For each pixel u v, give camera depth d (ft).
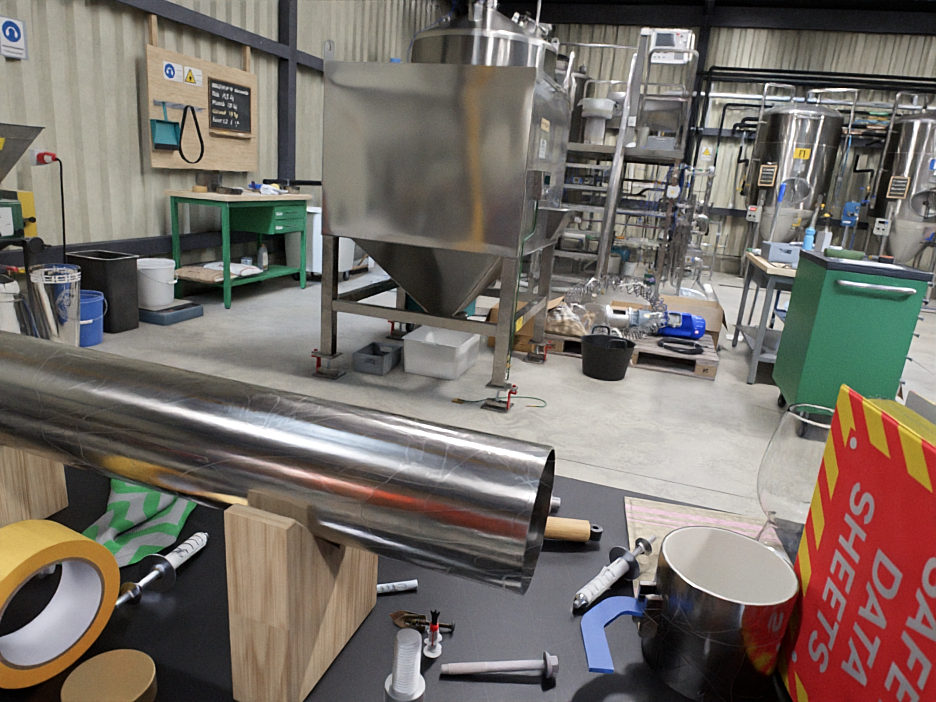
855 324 9.593
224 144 17.445
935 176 25.762
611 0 31.919
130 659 1.473
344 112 10.105
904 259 28.024
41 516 2.073
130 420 1.455
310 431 1.358
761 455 9.664
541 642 1.737
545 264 13.113
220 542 2.061
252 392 1.479
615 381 12.779
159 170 15.819
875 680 1.234
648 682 1.622
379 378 11.716
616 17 31.874
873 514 1.302
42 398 1.535
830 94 30.139
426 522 1.238
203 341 13.062
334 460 1.310
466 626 1.776
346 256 20.593
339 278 21.701
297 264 20.130
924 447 1.157
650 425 10.530
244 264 17.335
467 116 9.500
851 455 1.409
